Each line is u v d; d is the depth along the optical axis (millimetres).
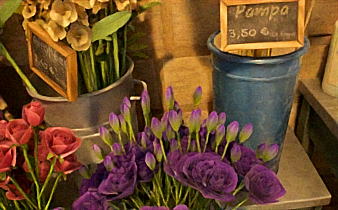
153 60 753
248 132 429
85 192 454
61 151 301
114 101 499
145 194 516
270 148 388
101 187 413
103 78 589
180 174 399
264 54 599
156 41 722
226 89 510
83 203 413
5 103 814
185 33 713
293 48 534
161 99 822
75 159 381
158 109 842
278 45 407
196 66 765
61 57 371
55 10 322
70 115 478
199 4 675
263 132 531
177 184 450
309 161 694
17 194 409
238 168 416
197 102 485
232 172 389
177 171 394
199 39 723
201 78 786
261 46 410
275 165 608
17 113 834
